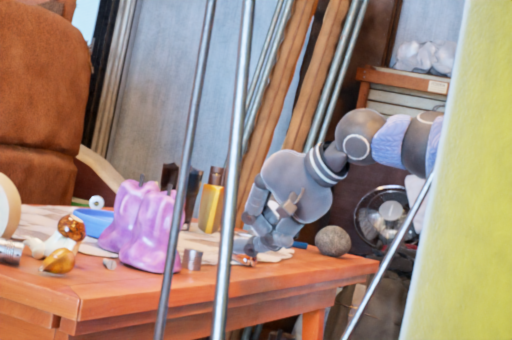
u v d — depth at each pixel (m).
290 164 1.353
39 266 1.242
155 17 4.475
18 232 1.494
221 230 0.424
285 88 2.804
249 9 0.438
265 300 1.644
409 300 0.383
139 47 4.493
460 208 0.355
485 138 0.348
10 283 1.119
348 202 3.558
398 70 3.632
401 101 3.620
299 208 1.363
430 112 1.271
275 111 2.799
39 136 2.428
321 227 3.908
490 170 0.343
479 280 0.339
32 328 1.203
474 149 0.354
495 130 0.344
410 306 0.379
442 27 4.027
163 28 4.457
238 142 0.428
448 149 0.370
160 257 1.381
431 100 3.582
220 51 4.356
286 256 1.918
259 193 1.379
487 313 0.332
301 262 1.887
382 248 2.998
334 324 2.819
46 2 2.698
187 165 0.579
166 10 4.458
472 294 0.340
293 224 1.395
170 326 1.435
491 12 0.358
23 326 1.209
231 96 4.325
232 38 4.340
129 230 1.491
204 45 0.561
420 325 0.365
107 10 4.463
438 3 4.039
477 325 0.335
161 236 1.390
